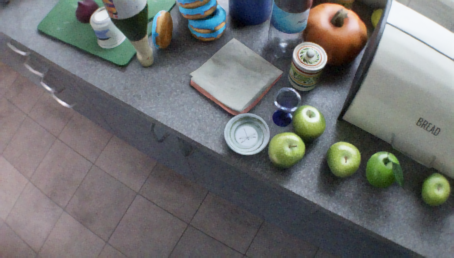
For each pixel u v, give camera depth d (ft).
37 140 5.694
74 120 5.840
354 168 2.095
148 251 4.878
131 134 4.272
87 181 5.359
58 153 5.578
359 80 2.123
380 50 2.051
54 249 4.866
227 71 2.607
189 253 4.860
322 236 3.624
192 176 4.477
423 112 2.012
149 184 5.325
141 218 5.097
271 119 2.460
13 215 5.095
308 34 2.507
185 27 2.841
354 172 2.119
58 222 5.062
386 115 2.154
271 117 2.467
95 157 5.535
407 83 2.011
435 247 1.998
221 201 5.187
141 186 5.313
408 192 2.187
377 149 2.336
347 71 2.618
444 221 2.072
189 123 2.465
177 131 2.446
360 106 2.222
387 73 2.049
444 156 2.073
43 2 3.113
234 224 5.032
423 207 2.132
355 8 2.914
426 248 2.003
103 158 5.524
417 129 2.082
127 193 5.268
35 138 5.712
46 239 4.933
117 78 2.649
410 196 2.174
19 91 6.169
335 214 2.183
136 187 5.308
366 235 2.714
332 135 2.394
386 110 2.135
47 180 5.371
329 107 2.488
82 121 5.826
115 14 1.960
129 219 5.091
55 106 5.979
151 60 2.629
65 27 2.878
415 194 2.177
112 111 3.727
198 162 3.563
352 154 2.115
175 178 5.358
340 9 2.347
